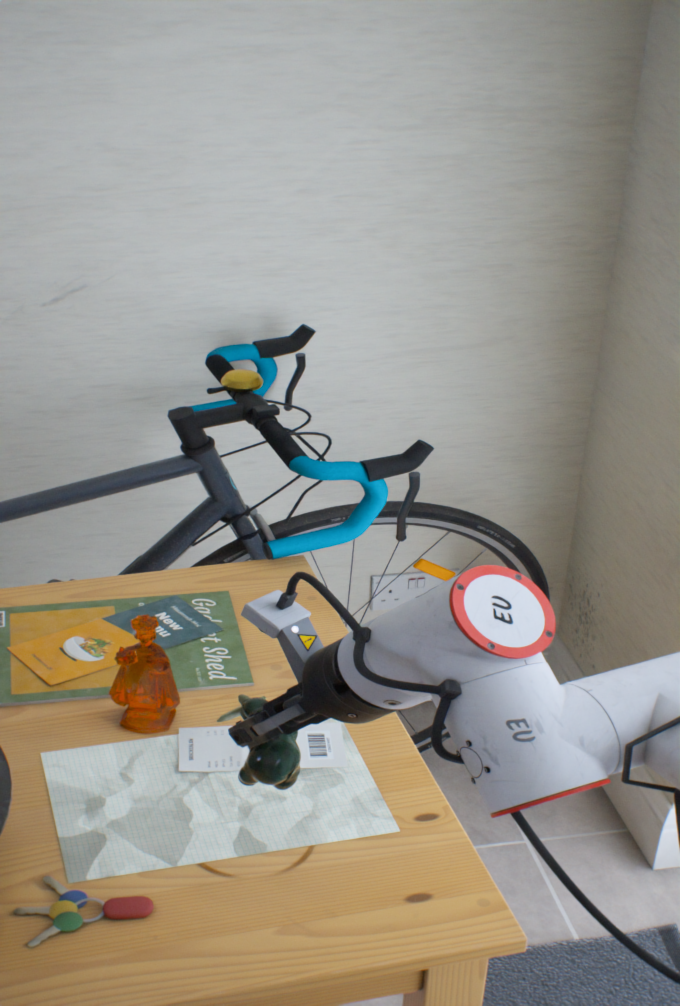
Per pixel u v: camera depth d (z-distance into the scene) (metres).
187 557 2.420
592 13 1.973
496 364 2.296
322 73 1.957
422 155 2.056
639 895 2.259
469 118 2.034
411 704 1.049
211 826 1.405
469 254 2.166
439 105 2.014
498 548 2.254
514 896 2.253
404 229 2.122
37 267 2.053
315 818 1.417
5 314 2.089
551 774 0.934
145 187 2.010
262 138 1.997
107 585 1.800
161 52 1.900
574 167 2.110
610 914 2.222
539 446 2.411
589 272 2.223
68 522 2.332
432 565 2.242
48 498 1.924
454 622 0.950
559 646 2.656
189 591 1.791
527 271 2.202
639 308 2.144
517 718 0.945
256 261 2.110
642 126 2.057
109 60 1.895
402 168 2.062
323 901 1.318
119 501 2.325
